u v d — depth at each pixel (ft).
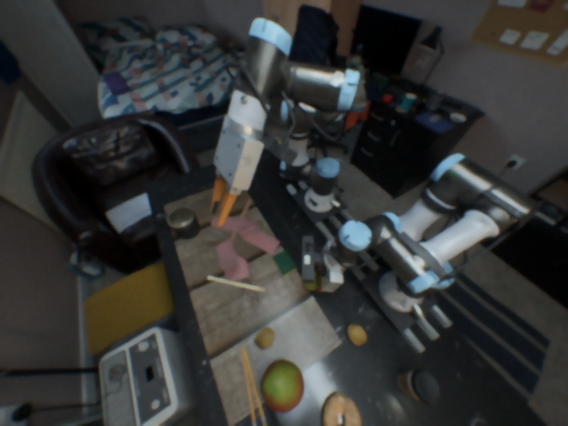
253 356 1.934
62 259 4.537
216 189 1.407
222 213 1.312
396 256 1.415
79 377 3.628
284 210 2.987
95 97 8.086
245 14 9.530
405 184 6.140
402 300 2.045
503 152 5.422
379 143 6.131
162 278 3.774
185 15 9.483
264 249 2.586
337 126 1.859
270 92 1.068
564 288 4.552
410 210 1.793
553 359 4.204
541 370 4.055
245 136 1.086
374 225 1.509
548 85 4.387
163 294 3.608
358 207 6.469
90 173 4.621
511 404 1.783
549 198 5.063
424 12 5.595
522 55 4.477
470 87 5.440
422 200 1.688
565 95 4.260
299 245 2.653
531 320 4.634
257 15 9.464
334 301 2.253
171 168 5.421
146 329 3.128
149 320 3.354
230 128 1.100
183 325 2.080
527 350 4.261
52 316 3.682
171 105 5.984
